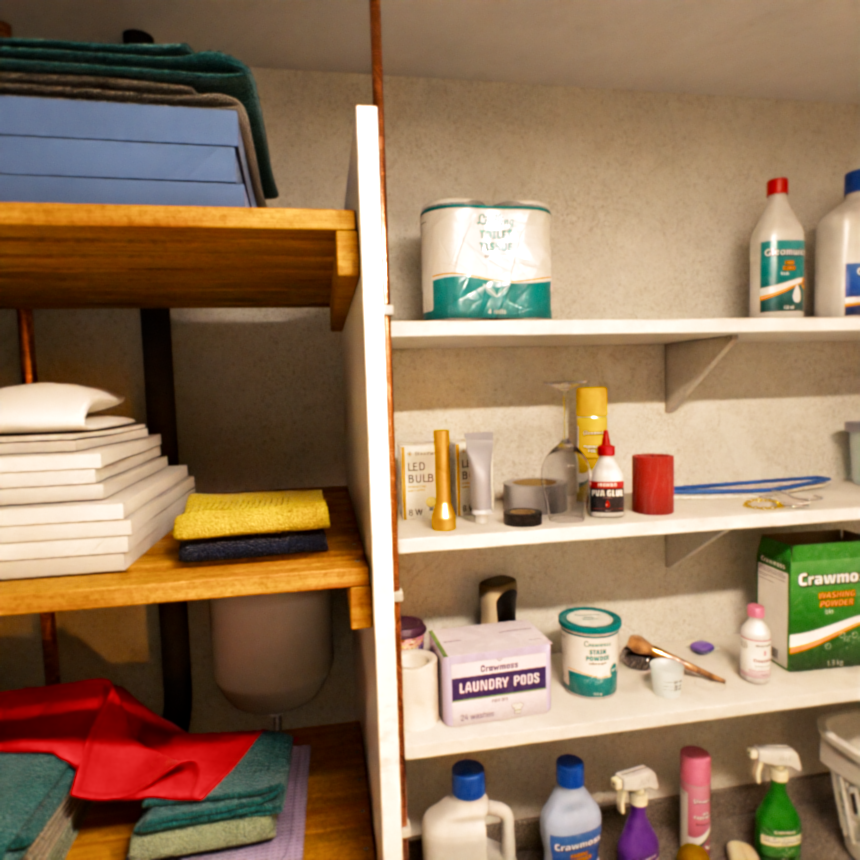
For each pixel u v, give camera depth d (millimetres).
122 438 717
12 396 625
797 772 1375
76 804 697
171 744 769
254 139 703
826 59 1108
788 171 1272
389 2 909
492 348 1188
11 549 559
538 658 1013
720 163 1245
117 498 599
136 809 745
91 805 748
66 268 684
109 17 926
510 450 1208
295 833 683
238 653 909
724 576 1309
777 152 1265
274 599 908
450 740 952
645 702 1049
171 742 773
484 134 1158
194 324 1091
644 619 1283
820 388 1319
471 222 973
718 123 1238
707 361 1112
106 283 762
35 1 884
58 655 1088
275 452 1130
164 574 560
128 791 672
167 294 857
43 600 519
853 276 1129
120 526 576
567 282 1205
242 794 675
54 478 578
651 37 1021
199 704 1136
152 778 683
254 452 1123
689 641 1290
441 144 1145
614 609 1270
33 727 740
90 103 536
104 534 574
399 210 1140
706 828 1196
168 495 726
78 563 569
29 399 623
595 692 1060
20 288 796
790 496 1082
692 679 1125
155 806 667
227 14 927
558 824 1082
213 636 941
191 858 652
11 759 683
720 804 1329
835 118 1283
